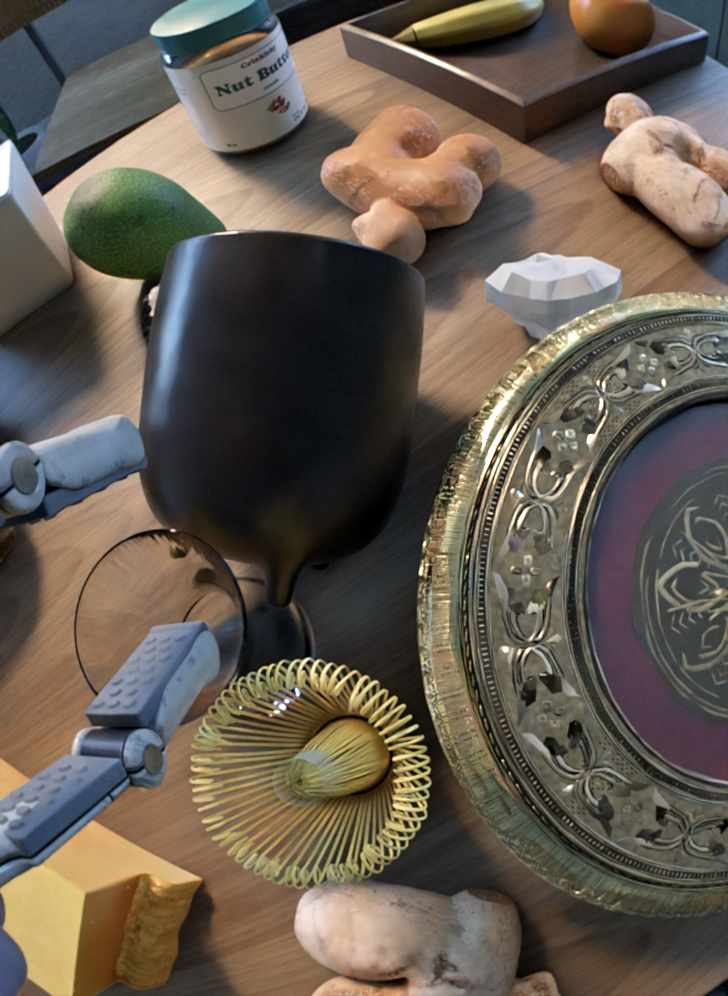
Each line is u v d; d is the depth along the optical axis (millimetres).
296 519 178
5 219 269
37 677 265
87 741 99
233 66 279
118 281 339
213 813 228
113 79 1002
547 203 294
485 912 170
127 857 210
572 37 346
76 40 1502
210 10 256
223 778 232
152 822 231
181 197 282
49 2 575
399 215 268
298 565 189
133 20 1563
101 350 322
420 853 207
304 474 174
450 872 201
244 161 354
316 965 195
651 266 269
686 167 241
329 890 184
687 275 263
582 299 227
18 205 267
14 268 306
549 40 347
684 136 251
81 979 155
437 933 165
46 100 1653
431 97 344
